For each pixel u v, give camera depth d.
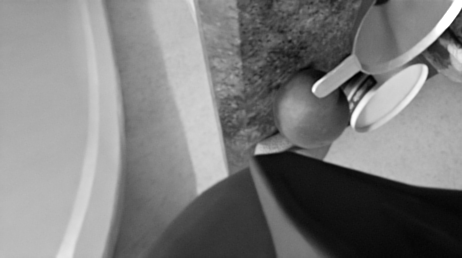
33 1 0.530
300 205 0.064
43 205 0.355
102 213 0.344
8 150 0.387
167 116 0.437
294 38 0.274
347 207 0.067
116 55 0.494
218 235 0.066
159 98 0.454
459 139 0.520
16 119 0.407
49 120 0.405
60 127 0.399
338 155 0.451
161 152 0.403
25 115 0.409
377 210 0.068
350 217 0.064
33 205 0.356
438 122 0.536
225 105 0.285
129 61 0.490
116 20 0.546
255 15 0.230
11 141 0.392
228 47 0.238
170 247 0.067
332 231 0.059
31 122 0.404
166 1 0.606
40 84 0.435
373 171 0.445
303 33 0.278
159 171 0.388
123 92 0.452
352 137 0.478
